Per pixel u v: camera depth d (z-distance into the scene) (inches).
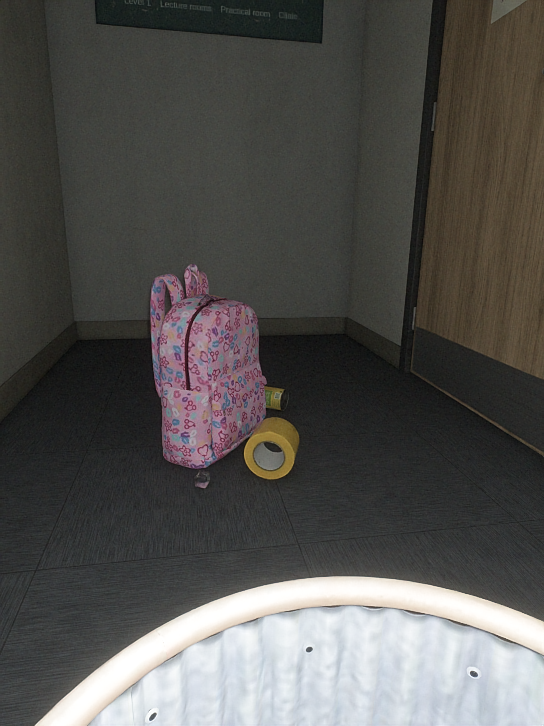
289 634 12.39
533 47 52.60
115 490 45.40
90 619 30.50
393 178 87.11
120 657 9.84
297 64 97.84
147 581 33.84
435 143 73.43
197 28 92.62
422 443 56.55
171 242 102.83
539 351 53.14
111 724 10.25
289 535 39.18
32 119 78.69
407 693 13.01
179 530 39.58
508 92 56.81
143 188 99.01
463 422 62.97
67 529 39.47
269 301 110.07
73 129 93.95
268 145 101.03
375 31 92.95
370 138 97.05
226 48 94.83
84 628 29.81
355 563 36.02
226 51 94.97
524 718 11.82
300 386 76.24
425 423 62.44
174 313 48.97
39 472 48.46
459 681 12.37
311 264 109.47
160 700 11.06
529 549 37.95
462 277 67.42
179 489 45.76
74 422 60.87
